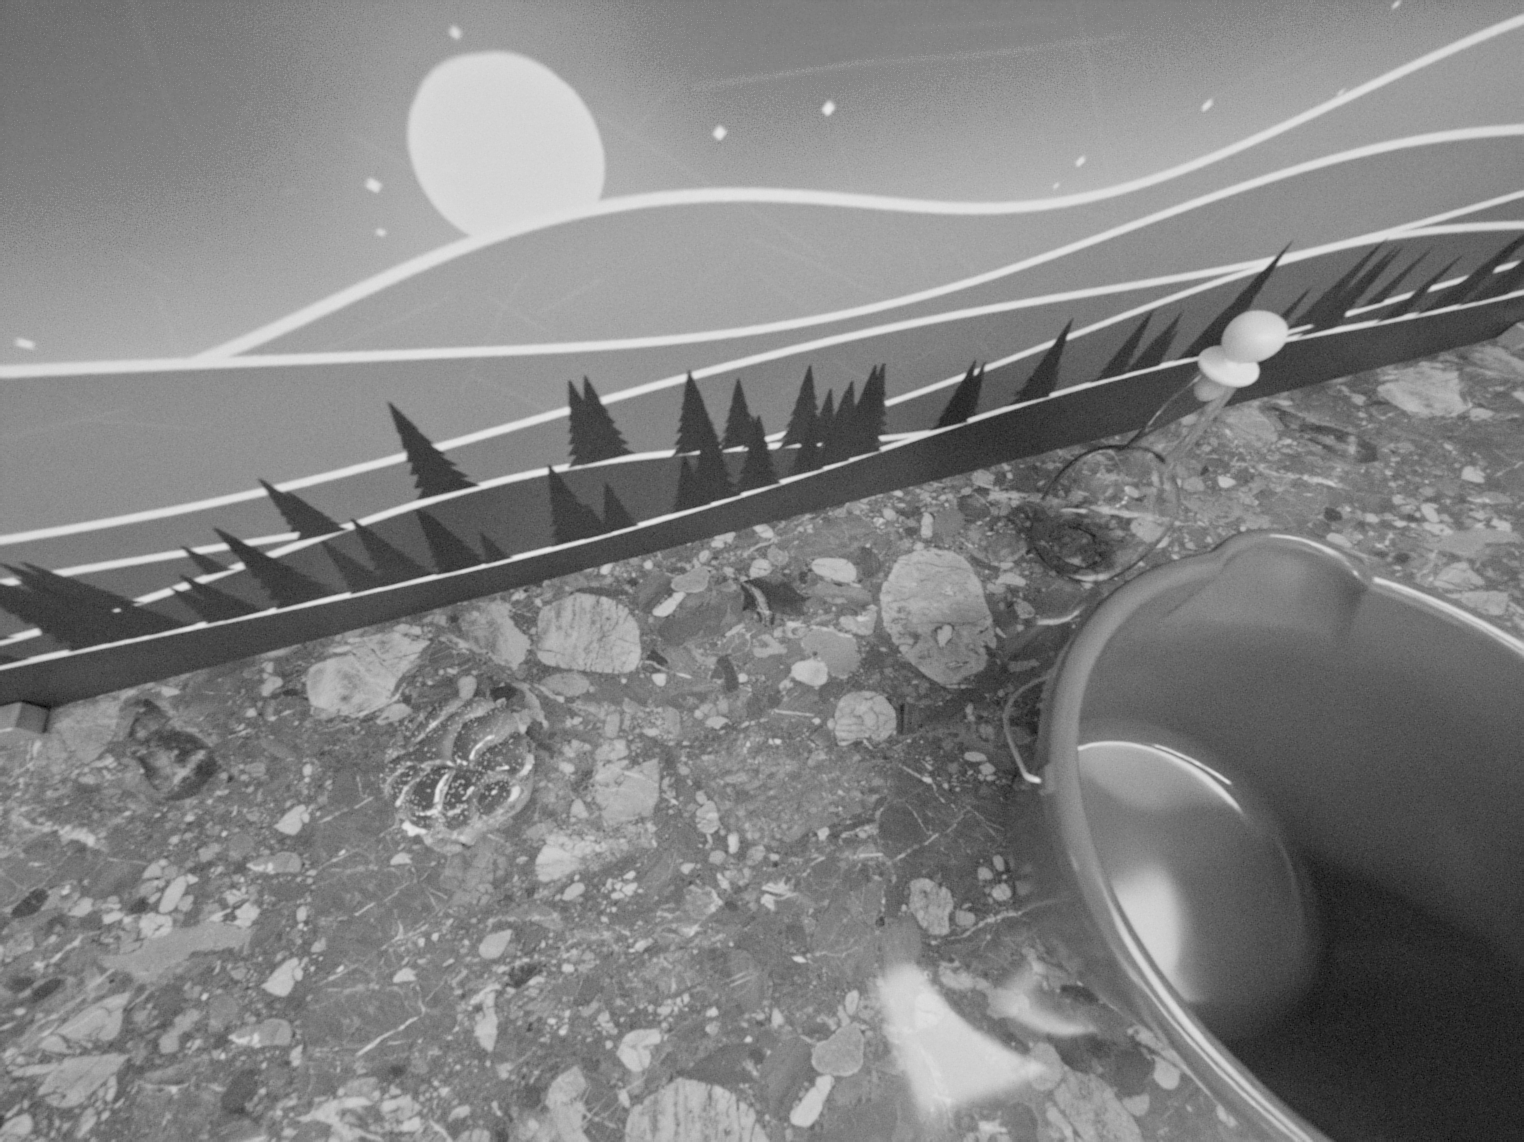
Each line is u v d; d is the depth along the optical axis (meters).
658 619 0.669
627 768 0.592
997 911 0.535
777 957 0.518
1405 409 0.824
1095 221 0.498
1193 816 0.569
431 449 0.491
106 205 0.310
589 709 0.620
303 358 0.399
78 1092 0.479
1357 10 0.422
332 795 0.579
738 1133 0.464
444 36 0.292
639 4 0.303
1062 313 0.578
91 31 0.264
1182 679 0.536
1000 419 0.693
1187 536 0.725
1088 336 0.617
